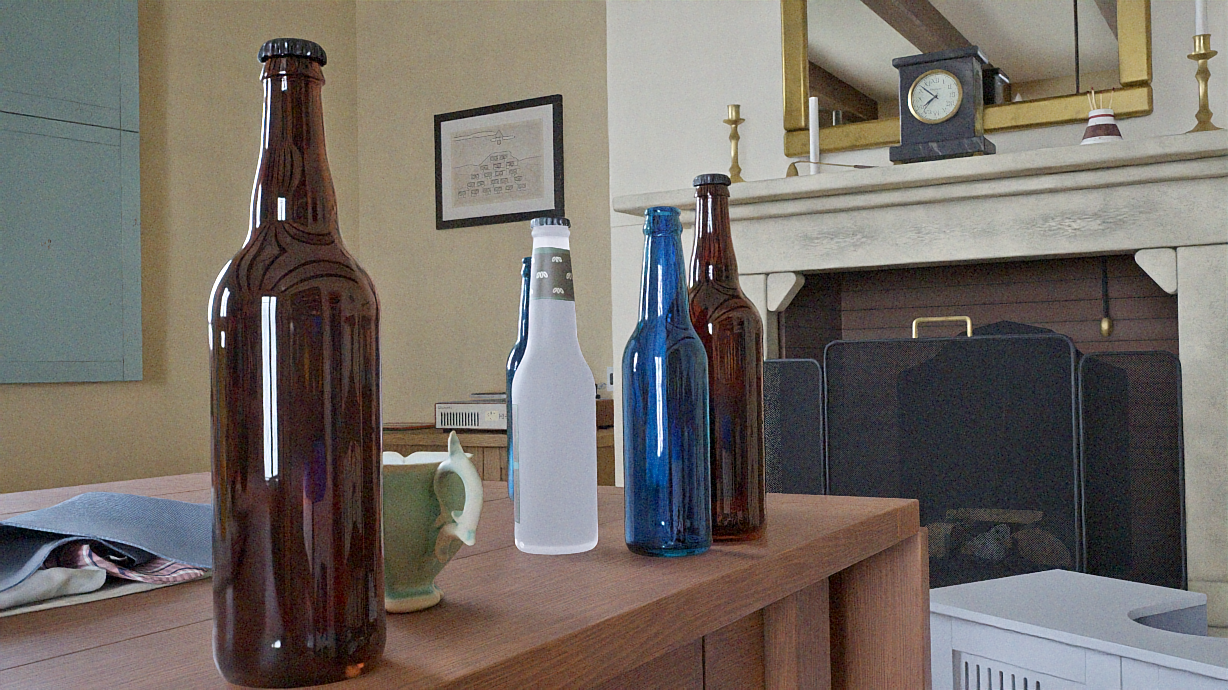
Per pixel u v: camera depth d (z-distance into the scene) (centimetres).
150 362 354.7
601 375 379.8
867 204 263.6
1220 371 231.2
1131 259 291.0
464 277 409.8
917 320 252.6
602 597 63.3
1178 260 235.4
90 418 336.5
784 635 93.1
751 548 79.4
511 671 50.6
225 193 381.5
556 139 386.7
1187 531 234.2
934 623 137.9
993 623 128.2
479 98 406.7
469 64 409.1
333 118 425.8
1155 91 244.0
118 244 335.0
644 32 308.9
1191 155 225.4
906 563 107.3
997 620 127.7
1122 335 292.0
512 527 92.6
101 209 331.3
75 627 58.4
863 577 109.5
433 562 59.6
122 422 345.7
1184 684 110.0
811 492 266.9
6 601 61.6
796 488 297.0
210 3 378.1
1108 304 293.8
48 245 319.4
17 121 313.6
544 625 56.7
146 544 72.1
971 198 254.5
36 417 322.0
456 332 411.6
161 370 358.1
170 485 134.0
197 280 370.8
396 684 46.4
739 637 89.8
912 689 107.0
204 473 149.8
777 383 288.0
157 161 358.8
